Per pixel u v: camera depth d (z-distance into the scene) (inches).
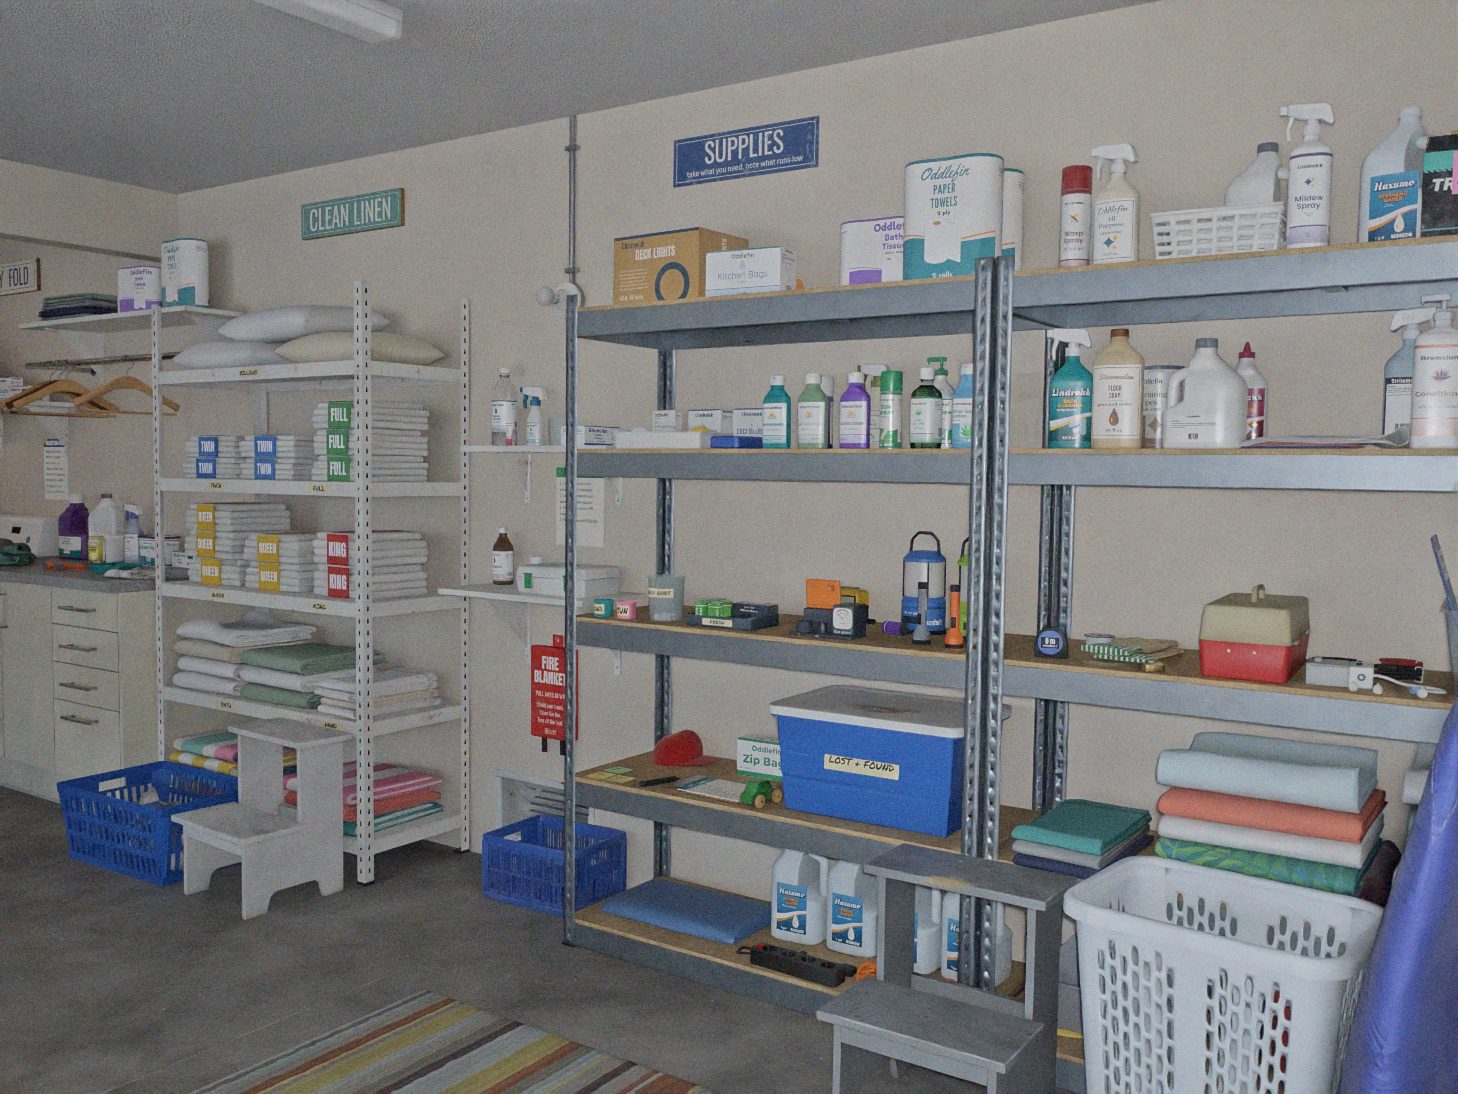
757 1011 120.58
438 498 170.46
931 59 127.13
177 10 119.75
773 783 133.51
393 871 161.03
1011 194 114.51
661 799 128.65
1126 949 86.60
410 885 155.71
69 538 211.90
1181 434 100.27
